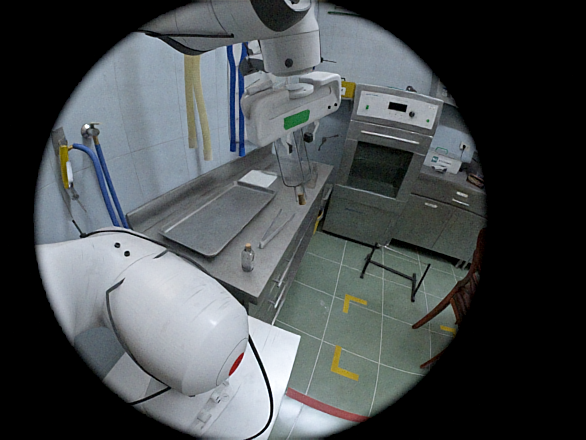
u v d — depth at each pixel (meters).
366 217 1.911
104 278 0.175
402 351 1.196
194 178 0.956
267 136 0.321
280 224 0.842
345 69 1.929
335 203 1.990
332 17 1.693
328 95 0.341
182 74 0.709
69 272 0.132
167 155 0.779
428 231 1.791
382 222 1.859
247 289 0.569
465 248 1.667
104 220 0.618
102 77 0.465
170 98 0.703
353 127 1.563
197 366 0.138
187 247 0.689
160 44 0.580
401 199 1.657
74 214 0.522
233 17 0.165
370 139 1.548
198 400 0.307
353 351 1.218
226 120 1.047
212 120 0.951
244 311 0.191
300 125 0.346
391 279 1.734
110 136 0.556
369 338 1.289
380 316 1.429
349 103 1.976
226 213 0.887
